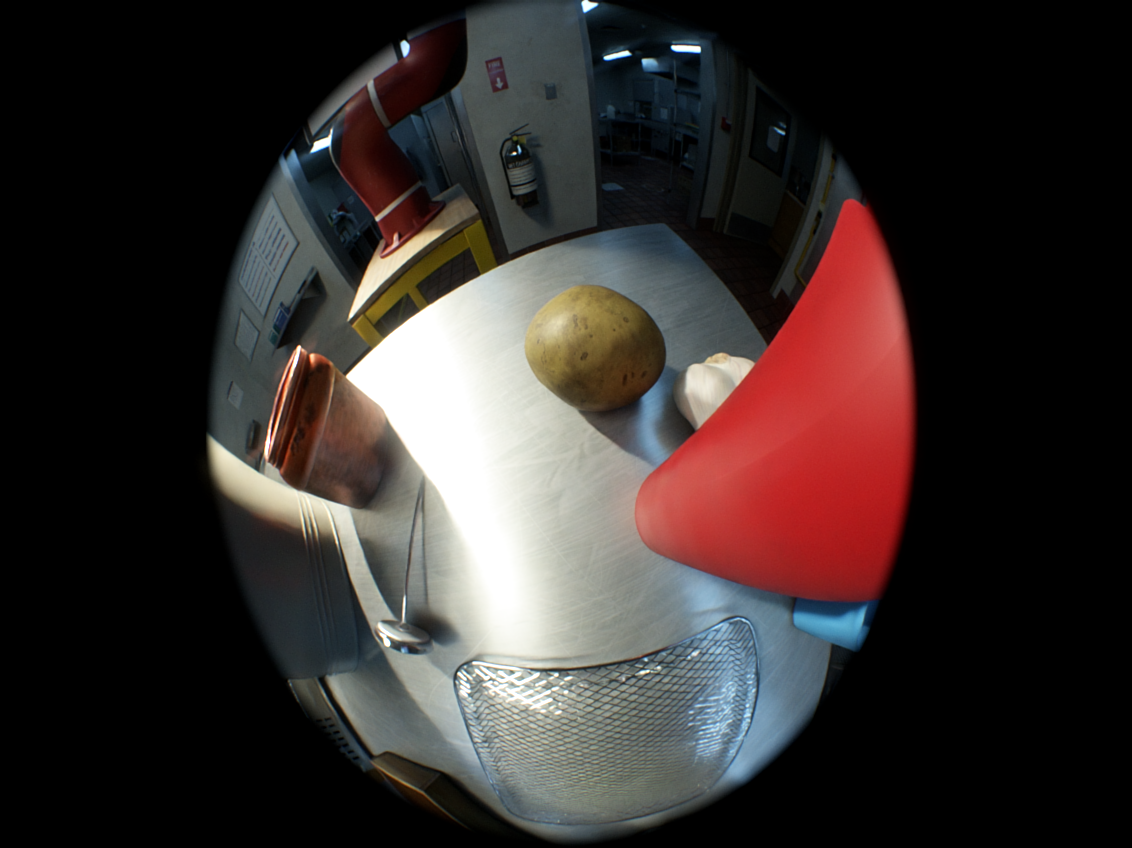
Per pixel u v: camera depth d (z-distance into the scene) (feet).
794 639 0.189
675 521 0.220
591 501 0.479
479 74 1.141
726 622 0.292
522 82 1.583
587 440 0.529
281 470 0.217
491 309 0.740
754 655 0.222
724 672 0.251
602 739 0.233
